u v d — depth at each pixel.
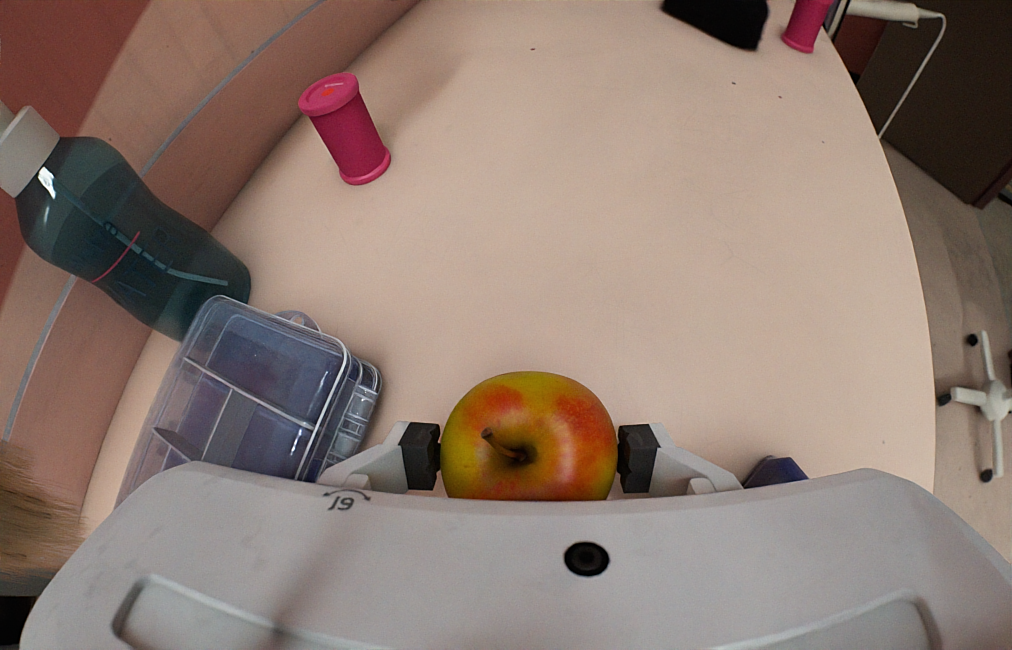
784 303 0.170
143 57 0.155
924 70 0.904
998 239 0.992
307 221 0.230
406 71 0.297
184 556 0.053
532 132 0.240
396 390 0.176
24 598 0.757
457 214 0.216
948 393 0.809
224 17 0.195
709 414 0.154
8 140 0.067
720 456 0.145
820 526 0.057
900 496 0.056
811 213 0.191
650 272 0.186
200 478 0.077
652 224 0.199
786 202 0.196
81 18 0.105
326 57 0.289
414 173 0.235
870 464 0.129
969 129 0.876
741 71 0.257
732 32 0.268
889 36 0.937
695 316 0.174
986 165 0.888
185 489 0.072
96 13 0.112
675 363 0.165
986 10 0.490
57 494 0.141
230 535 0.061
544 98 0.256
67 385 0.152
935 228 1.072
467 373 0.175
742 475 0.140
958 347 0.860
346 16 0.289
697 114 0.235
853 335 0.157
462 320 0.187
